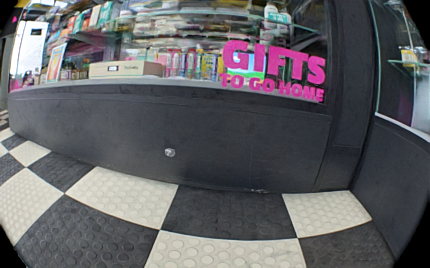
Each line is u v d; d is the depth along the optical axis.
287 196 0.481
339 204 0.412
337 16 0.339
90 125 0.492
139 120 0.472
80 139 0.511
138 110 0.464
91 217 0.310
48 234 0.194
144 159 0.502
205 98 0.442
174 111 0.457
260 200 0.465
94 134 0.499
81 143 0.515
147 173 0.513
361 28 0.336
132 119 0.473
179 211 0.402
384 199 0.273
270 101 0.430
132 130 0.481
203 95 0.441
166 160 0.495
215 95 0.438
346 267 0.183
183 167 0.496
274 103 0.430
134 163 0.509
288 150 0.458
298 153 0.458
